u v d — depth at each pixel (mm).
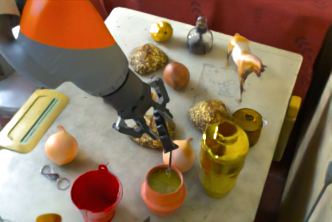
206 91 1266
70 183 1055
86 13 693
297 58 1369
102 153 1115
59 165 1077
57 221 941
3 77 1377
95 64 732
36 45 684
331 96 1368
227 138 879
